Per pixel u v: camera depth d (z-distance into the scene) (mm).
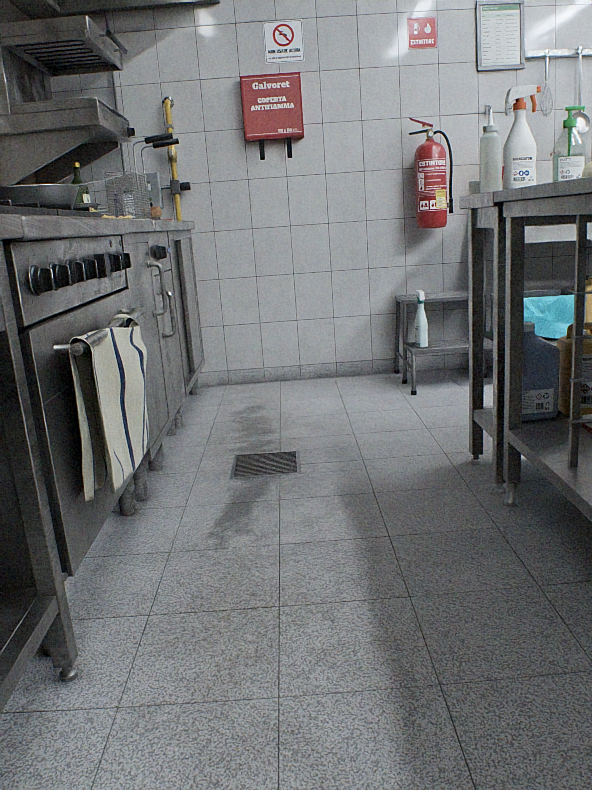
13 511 1243
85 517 1387
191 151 3335
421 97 3291
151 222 2226
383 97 3287
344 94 3280
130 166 3347
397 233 3465
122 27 3175
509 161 1756
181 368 2779
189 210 3411
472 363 2153
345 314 3570
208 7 3161
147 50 3205
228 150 3338
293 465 2375
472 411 2196
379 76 3261
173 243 2933
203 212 3416
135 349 1530
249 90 3208
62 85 3237
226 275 3503
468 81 3275
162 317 2437
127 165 3346
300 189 3396
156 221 2295
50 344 1257
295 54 3224
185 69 3233
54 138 2648
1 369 1108
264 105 3227
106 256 1624
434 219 3269
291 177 3380
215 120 3299
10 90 2578
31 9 3004
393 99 3291
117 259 1718
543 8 3190
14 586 1285
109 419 1434
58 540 1272
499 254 1806
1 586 1284
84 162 3079
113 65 3041
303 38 3207
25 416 1138
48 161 2673
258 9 3168
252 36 3200
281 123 3251
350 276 3518
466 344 3193
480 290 2091
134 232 2054
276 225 3441
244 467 2386
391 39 3216
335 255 3488
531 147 1743
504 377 1898
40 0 2901
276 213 3425
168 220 2579
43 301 1248
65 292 1378
